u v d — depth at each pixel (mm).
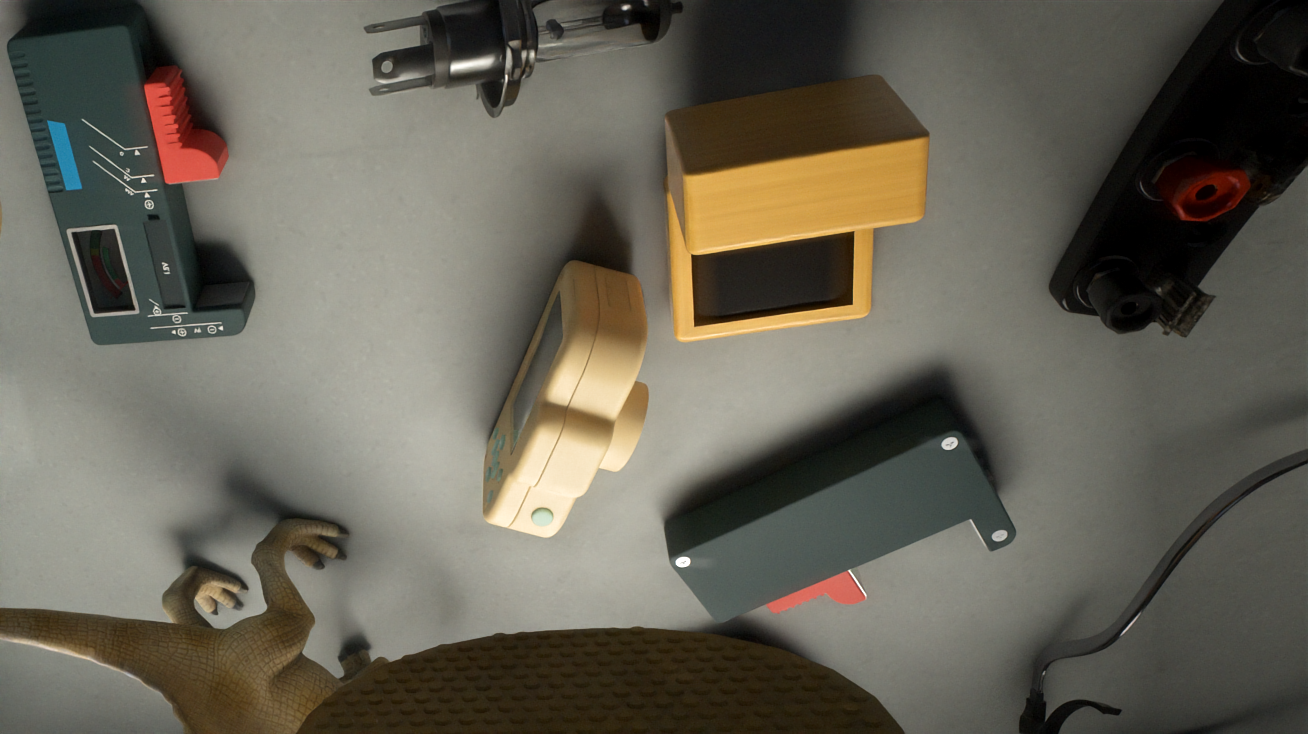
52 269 436
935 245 380
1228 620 452
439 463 463
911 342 402
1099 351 393
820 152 300
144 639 431
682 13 349
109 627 429
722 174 307
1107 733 496
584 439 375
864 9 340
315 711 211
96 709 588
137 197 389
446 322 424
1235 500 396
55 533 518
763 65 354
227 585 514
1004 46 340
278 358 444
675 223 371
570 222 394
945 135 358
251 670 436
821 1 341
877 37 344
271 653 442
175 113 373
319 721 206
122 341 425
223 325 414
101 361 457
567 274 390
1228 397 396
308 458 471
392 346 433
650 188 383
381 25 339
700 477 449
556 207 392
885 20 341
